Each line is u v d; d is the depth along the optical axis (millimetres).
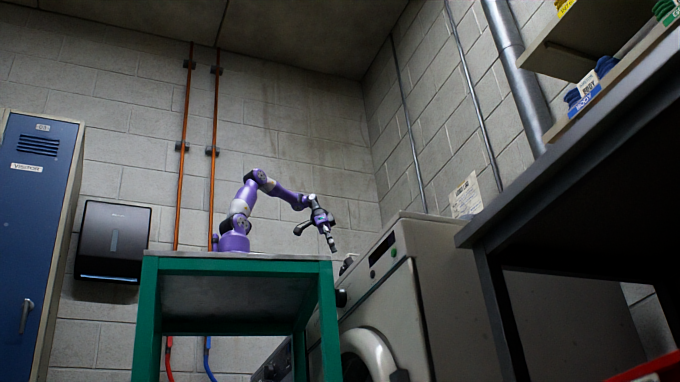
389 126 3394
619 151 994
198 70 3373
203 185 2961
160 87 3191
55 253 2002
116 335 2378
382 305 1399
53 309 2087
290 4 3305
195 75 3342
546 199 1132
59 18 3166
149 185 2829
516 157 2267
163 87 3199
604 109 980
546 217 1263
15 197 2050
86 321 2363
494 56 2503
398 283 1340
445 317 1268
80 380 2227
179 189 2817
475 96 2562
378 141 3508
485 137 2432
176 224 2707
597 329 1436
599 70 1580
